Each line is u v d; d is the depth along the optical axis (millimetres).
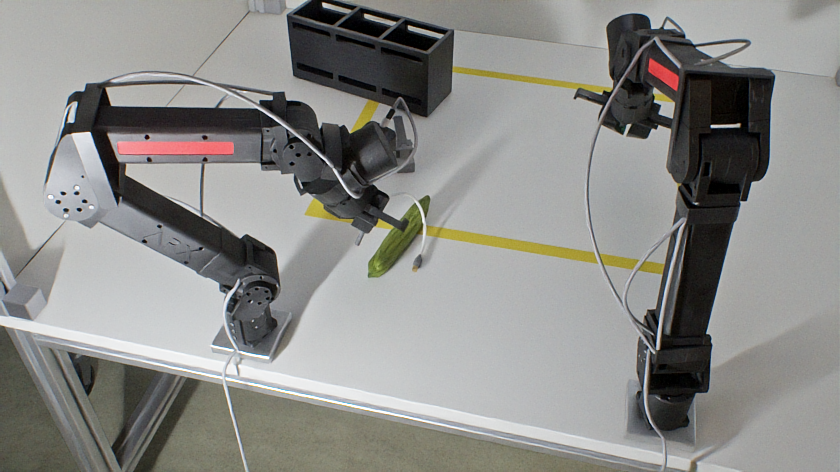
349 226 1305
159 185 1378
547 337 1133
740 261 1255
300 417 1879
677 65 809
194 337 1124
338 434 1846
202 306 1168
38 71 1180
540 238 1289
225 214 1323
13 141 1153
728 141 802
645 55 960
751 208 1353
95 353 1175
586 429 1019
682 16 1668
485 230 1302
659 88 924
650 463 1027
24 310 1128
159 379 1683
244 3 1835
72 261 1235
